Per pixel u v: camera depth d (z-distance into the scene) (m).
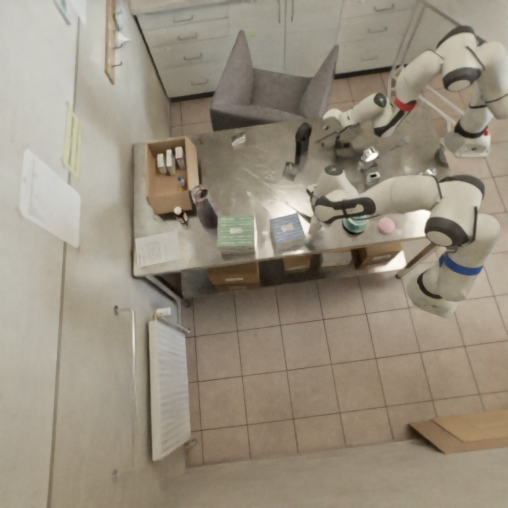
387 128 1.560
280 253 1.626
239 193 1.740
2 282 0.832
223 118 2.185
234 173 1.779
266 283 2.265
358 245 1.617
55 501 0.916
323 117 1.689
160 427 1.576
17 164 0.943
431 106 2.587
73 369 1.076
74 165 1.251
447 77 1.237
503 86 1.325
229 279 2.178
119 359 1.408
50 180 1.088
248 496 1.467
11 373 0.822
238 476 1.800
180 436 1.861
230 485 1.659
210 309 2.479
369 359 2.303
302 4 2.343
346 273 2.252
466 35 1.212
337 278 2.270
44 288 0.988
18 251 0.902
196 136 1.868
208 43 2.531
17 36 1.024
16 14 1.036
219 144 1.842
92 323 1.231
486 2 2.029
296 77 2.501
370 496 1.289
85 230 1.271
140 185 1.793
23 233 0.930
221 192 1.749
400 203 1.011
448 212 0.927
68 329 1.078
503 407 2.157
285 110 2.385
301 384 2.280
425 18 2.549
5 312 0.829
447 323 2.341
